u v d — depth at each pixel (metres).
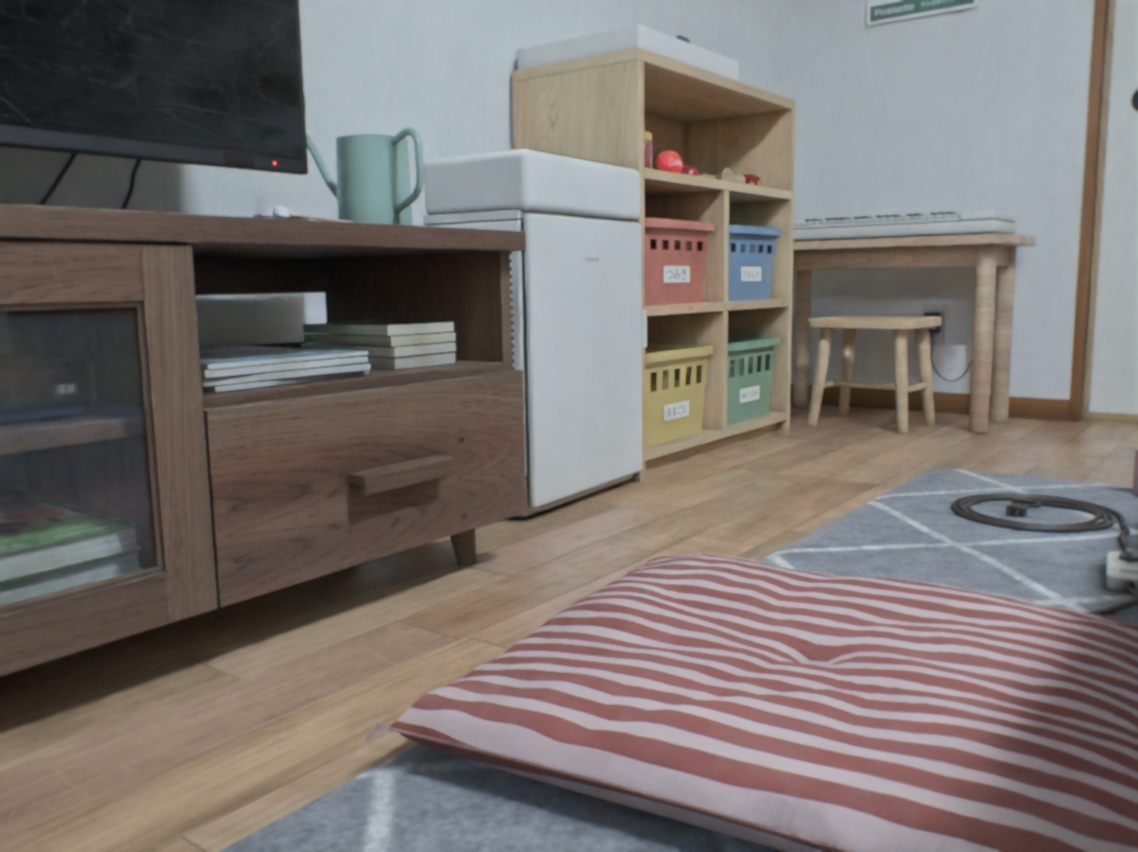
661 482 1.889
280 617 1.150
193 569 0.936
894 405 2.879
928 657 0.820
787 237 2.362
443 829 0.688
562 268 1.590
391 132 1.728
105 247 0.843
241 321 1.511
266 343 1.551
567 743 0.710
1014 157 2.602
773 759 0.656
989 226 2.333
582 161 1.625
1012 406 2.677
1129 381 2.526
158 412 0.895
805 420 2.689
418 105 1.775
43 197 1.260
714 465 2.055
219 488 0.953
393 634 1.089
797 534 1.489
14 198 1.231
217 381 0.992
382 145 1.276
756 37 2.819
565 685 0.774
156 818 0.717
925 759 0.639
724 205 2.079
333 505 1.070
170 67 1.108
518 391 1.312
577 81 1.860
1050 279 2.586
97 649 1.056
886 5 2.747
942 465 2.018
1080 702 0.729
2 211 0.769
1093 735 0.674
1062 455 2.109
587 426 1.690
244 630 1.108
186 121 1.129
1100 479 1.856
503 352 1.313
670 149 2.446
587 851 0.659
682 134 2.487
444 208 1.591
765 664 0.816
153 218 0.871
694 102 2.210
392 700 0.916
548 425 1.587
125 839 0.691
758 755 0.662
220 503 0.955
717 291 2.116
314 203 1.606
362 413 1.093
